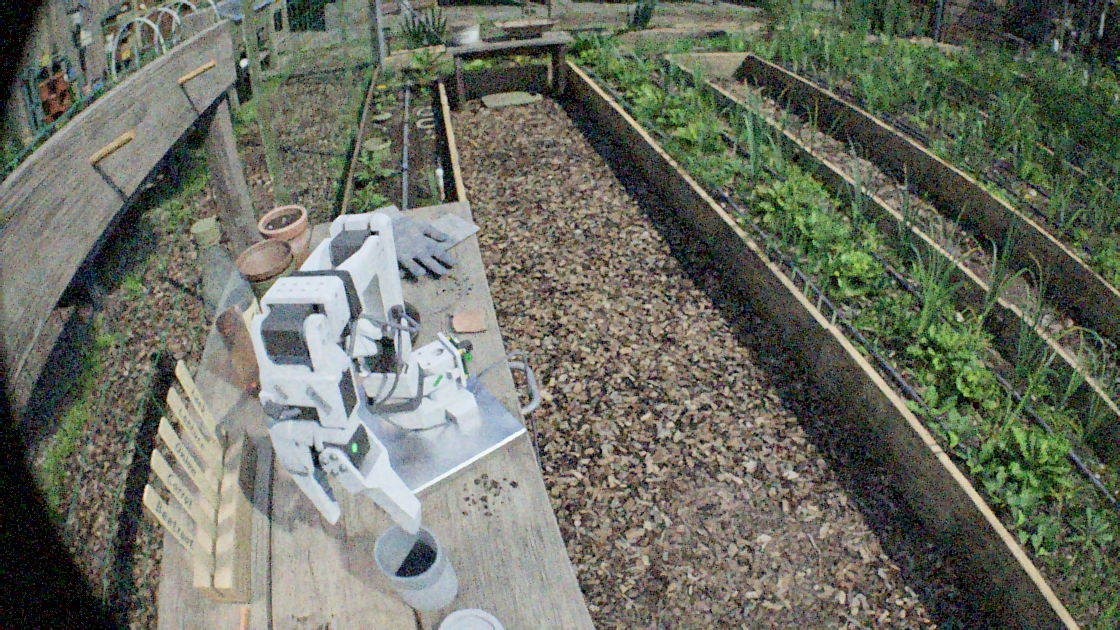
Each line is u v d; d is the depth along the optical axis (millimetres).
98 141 346
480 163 3014
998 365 1582
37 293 238
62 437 1149
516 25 3509
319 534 466
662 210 2609
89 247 326
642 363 1775
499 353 715
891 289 1944
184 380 434
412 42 4683
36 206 243
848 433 1530
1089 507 1010
